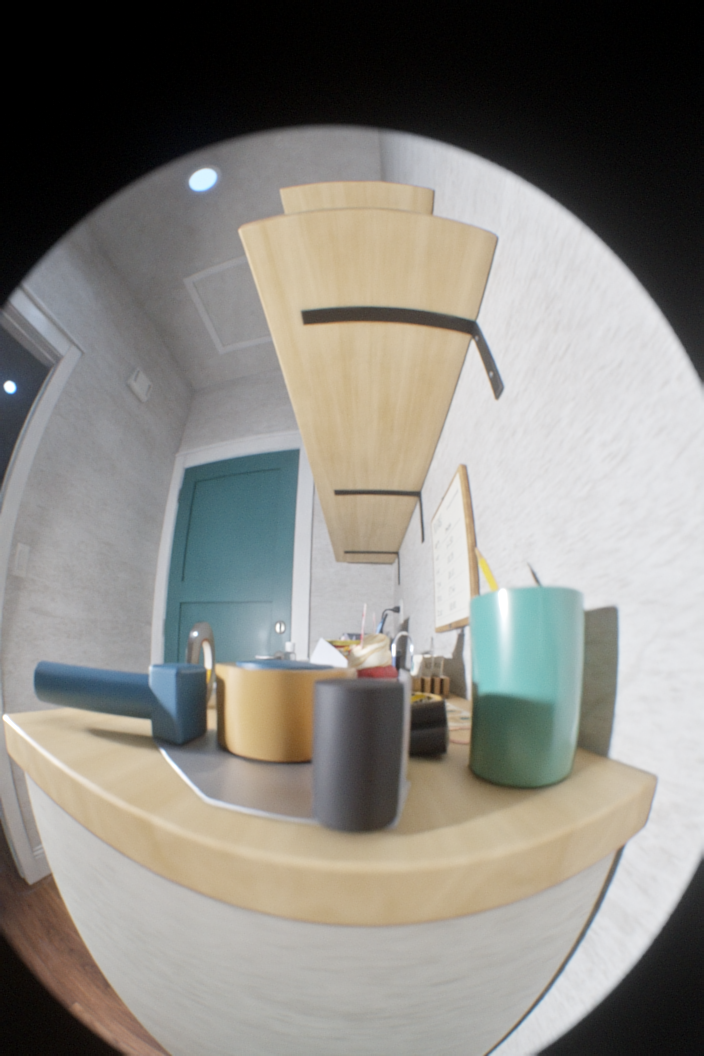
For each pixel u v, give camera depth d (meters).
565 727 0.105
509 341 0.186
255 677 0.167
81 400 0.763
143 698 0.167
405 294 0.228
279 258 0.182
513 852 0.070
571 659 0.107
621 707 0.106
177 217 0.400
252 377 1.718
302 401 0.444
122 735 0.167
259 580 1.560
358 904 0.075
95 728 0.163
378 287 0.224
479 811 0.101
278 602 1.537
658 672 0.075
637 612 0.096
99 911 0.094
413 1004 0.071
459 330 0.260
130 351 0.972
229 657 1.558
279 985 0.081
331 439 0.552
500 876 0.070
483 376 0.271
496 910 0.075
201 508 1.665
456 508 0.422
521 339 0.164
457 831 0.090
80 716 0.178
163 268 0.693
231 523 1.629
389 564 1.491
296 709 0.167
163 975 0.085
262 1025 0.076
